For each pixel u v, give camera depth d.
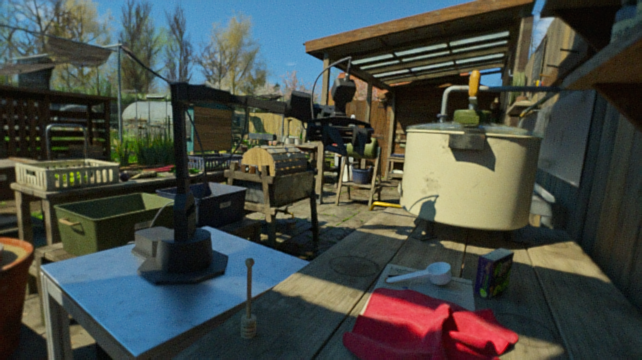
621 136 0.819
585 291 0.619
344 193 5.762
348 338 0.411
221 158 2.810
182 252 0.752
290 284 0.584
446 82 7.445
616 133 0.853
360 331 0.446
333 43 4.296
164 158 6.941
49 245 1.620
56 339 0.777
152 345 0.519
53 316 0.766
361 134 0.673
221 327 0.446
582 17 0.912
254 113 17.757
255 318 0.430
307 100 0.769
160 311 0.614
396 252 0.786
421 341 0.435
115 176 1.977
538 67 2.313
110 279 0.723
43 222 2.873
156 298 0.659
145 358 0.505
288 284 0.584
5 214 2.783
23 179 1.758
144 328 0.560
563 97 1.519
